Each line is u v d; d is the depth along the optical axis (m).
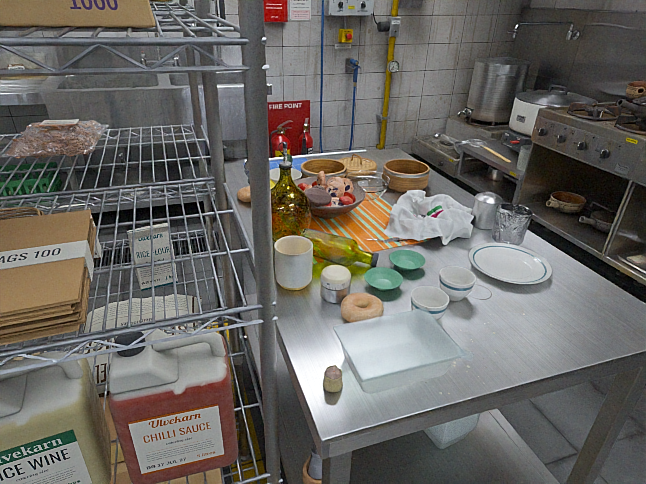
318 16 3.203
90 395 0.719
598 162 2.229
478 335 0.840
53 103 2.329
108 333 0.566
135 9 0.484
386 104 3.590
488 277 1.012
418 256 1.055
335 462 0.719
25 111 2.910
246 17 0.446
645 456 1.529
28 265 0.615
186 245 2.705
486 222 1.205
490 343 0.822
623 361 0.809
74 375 0.697
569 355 0.800
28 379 0.696
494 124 3.641
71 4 0.464
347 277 0.899
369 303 0.885
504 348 0.811
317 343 0.812
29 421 0.644
